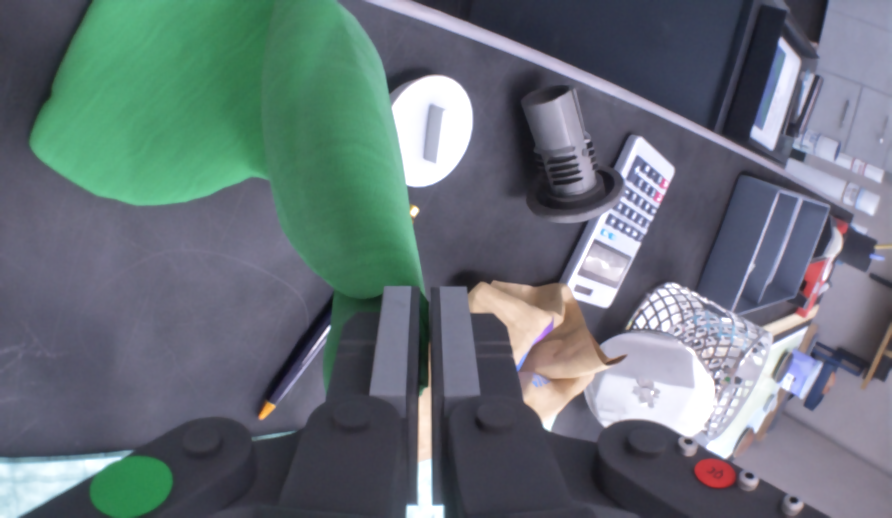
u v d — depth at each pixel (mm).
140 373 249
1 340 196
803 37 1045
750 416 1245
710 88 1024
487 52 311
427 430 399
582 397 563
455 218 347
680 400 494
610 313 529
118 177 208
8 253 189
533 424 76
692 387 485
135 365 246
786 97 1195
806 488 2663
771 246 696
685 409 495
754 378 569
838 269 3362
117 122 198
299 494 64
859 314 3255
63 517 55
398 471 76
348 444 72
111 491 60
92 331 226
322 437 73
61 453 232
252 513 68
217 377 279
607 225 442
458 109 297
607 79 1176
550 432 82
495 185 358
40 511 55
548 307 409
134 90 197
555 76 354
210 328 266
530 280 423
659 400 505
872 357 3178
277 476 73
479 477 67
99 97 187
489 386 92
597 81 382
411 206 312
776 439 3160
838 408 3320
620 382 518
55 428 226
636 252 516
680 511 62
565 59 1246
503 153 351
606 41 1175
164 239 234
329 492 64
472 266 374
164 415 266
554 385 383
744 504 62
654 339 489
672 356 485
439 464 89
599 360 374
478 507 63
